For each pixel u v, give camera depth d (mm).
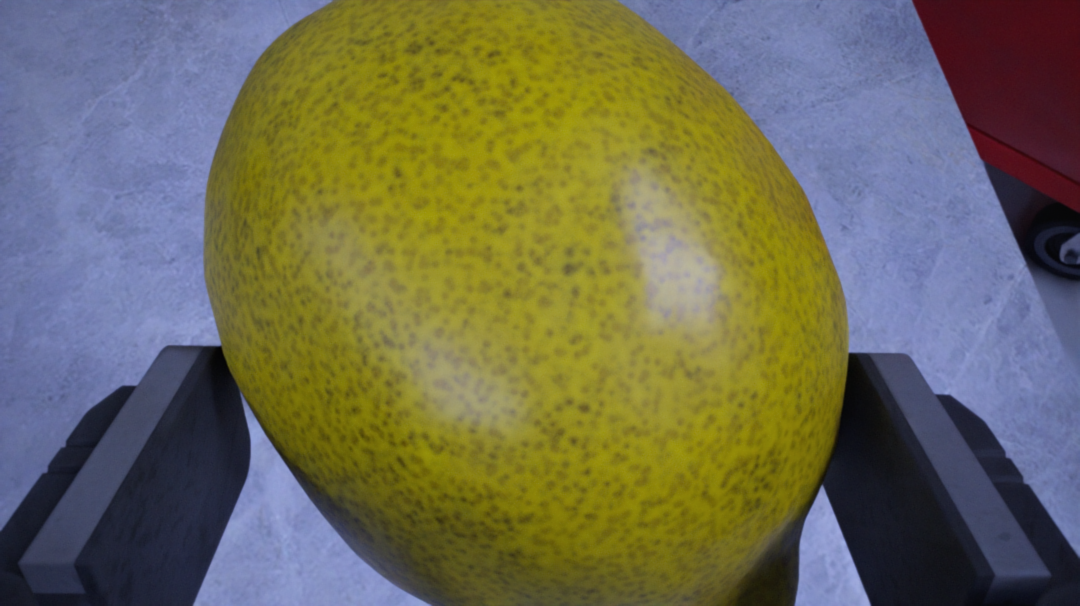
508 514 79
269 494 404
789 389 83
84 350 428
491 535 81
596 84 81
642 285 76
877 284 464
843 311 96
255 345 90
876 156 497
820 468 94
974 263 472
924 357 449
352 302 79
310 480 92
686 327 77
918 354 449
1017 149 1246
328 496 90
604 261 76
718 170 82
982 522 79
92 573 75
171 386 96
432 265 76
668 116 82
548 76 80
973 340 454
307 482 93
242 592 387
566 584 83
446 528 82
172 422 91
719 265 79
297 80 88
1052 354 453
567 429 76
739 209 82
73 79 491
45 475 89
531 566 82
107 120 481
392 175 78
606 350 76
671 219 78
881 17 539
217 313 98
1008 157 1267
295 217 82
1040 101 1161
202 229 457
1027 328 458
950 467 85
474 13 85
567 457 76
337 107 83
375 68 84
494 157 78
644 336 76
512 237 76
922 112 511
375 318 78
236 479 110
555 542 80
